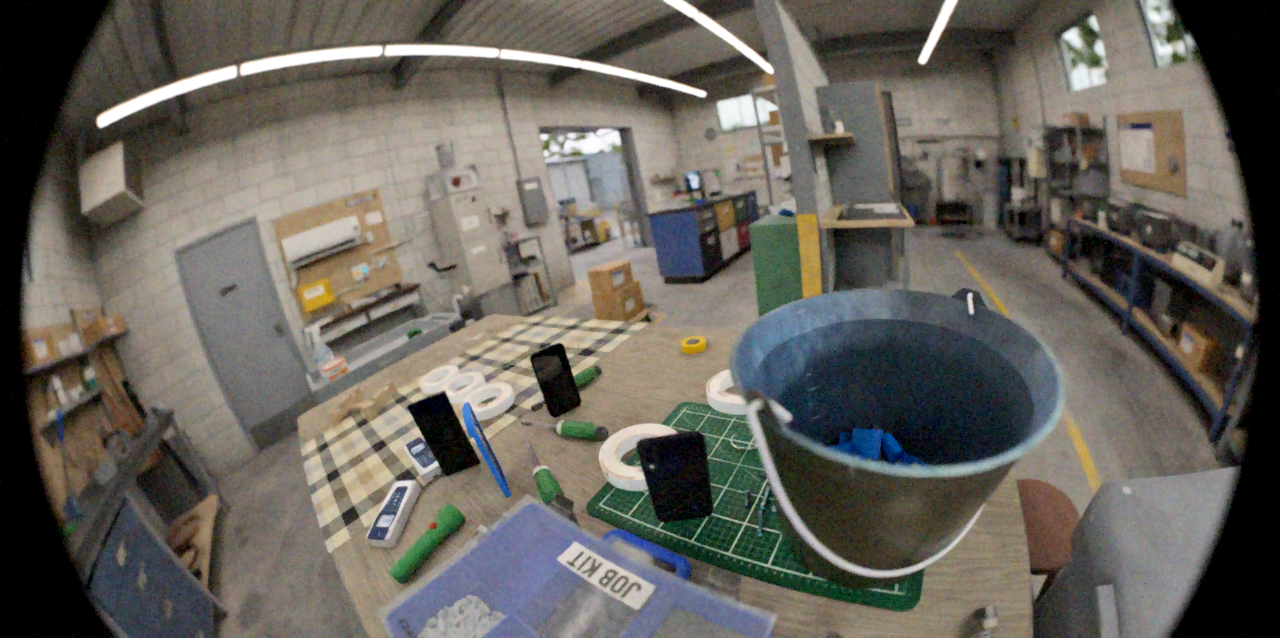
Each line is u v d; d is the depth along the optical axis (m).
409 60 2.749
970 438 0.295
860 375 0.431
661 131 7.402
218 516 1.240
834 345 0.431
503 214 4.432
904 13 2.970
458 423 0.582
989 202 4.259
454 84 3.613
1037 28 1.736
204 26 0.639
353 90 2.624
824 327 0.427
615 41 4.015
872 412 0.433
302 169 2.380
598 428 0.634
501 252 3.807
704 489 0.403
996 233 4.022
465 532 0.455
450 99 3.615
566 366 0.725
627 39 3.919
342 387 1.139
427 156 3.520
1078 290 1.829
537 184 4.752
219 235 1.767
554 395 0.719
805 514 0.264
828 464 0.205
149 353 1.165
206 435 1.627
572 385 0.739
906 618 0.217
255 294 2.142
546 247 5.123
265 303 2.234
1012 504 0.264
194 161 1.387
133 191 0.745
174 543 0.698
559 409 0.730
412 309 3.501
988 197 4.248
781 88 1.528
